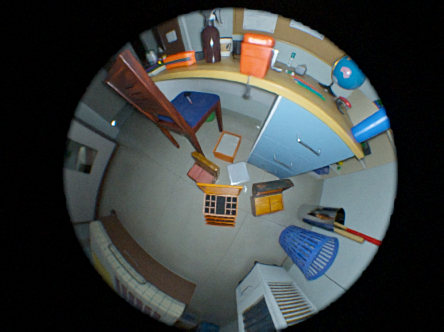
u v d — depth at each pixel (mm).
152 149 926
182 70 192
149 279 298
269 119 312
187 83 558
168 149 923
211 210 652
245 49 93
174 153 911
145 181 828
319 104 153
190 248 679
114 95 778
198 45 274
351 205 332
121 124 1113
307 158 363
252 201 726
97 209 611
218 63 200
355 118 167
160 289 268
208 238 716
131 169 859
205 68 184
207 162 660
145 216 731
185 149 922
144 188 808
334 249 277
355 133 127
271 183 592
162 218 742
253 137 967
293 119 239
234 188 535
